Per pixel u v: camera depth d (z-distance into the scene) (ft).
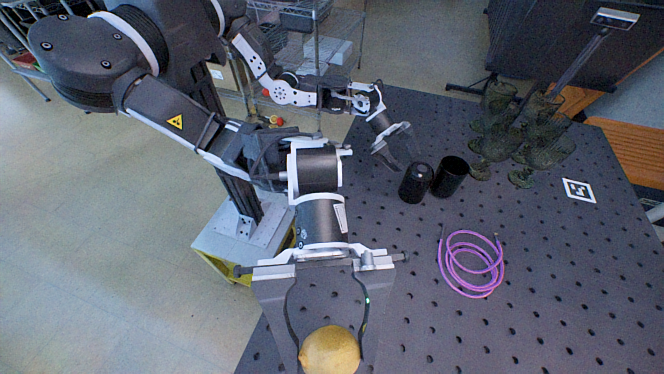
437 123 2.991
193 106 1.284
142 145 6.305
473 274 1.867
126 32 1.179
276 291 0.755
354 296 1.748
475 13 13.061
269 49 1.966
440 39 10.872
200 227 4.923
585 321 1.688
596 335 1.638
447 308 1.716
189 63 1.488
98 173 5.702
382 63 9.360
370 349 0.715
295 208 0.868
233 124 1.336
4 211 5.027
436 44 10.540
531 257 1.964
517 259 1.950
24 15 8.073
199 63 1.685
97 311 3.958
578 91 6.569
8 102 7.257
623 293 1.810
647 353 1.583
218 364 3.579
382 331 1.619
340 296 1.745
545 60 4.140
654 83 5.317
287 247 4.119
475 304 1.737
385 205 2.233
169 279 4.292
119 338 3.742
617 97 6.161
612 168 2.599
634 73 5.883
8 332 3.751
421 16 12.569
